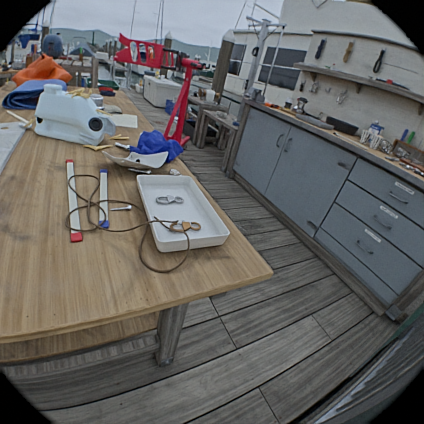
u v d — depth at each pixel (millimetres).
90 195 520
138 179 562
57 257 356
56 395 728
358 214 1473
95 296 318
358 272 1495
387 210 1305
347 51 1901
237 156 2616
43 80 1207
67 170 581
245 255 468
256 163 2341
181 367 948
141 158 695
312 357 1105
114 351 761
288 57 4309
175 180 631
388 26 2806
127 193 562
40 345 688
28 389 701
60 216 438
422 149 1504
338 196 1594
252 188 2519
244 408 856
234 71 5802
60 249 371
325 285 1581
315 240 1862
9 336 239
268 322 1237
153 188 606
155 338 838
